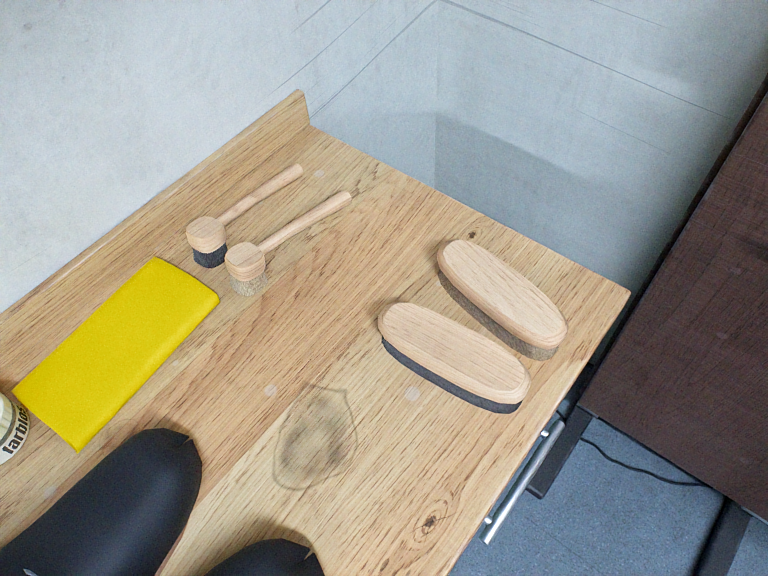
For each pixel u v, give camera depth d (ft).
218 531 1.470
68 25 1.462
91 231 1.837
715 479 3.401
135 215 1.910
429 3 2.713
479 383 1.517
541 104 2.795
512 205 3.465
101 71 1.594
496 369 1.537
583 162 2.878
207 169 2.040
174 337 1.757
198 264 1.982
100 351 1.736
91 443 1.628
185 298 1.834
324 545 1.436
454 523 1.448
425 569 1.391
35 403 1.652
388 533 1.443
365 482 1.520
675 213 2.731
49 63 1.472
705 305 2.488
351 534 1.447
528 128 2.957
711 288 2.400
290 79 2.217
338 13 2.245
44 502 1.539
